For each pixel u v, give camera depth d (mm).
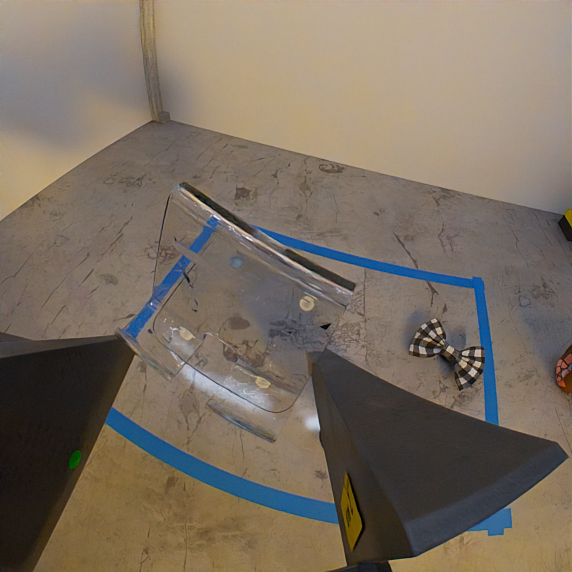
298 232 440
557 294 375
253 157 606
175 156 548
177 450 131
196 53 569
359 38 496
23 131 281
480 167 584
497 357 278
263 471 138
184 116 672
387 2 451
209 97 626
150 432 135
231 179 523
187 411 169
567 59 423
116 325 218
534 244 491
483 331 315
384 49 498
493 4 412
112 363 53
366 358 273
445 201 584
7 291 168
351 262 404
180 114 672
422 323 324
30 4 230
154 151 546
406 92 533
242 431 169
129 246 324
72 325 188
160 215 396
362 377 50
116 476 87
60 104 359
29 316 164
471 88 501
